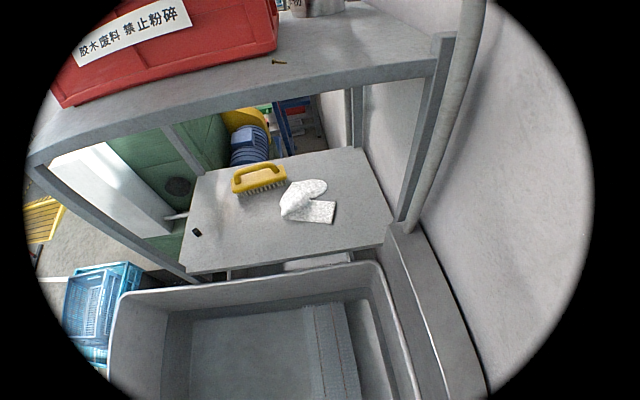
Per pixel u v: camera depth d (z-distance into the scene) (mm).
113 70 250
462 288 313
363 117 674
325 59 230
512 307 213
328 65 219
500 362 231
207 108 222
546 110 142
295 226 577
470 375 261
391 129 473
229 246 568
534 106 152
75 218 2027
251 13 216
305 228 569
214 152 1029
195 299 640
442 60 205
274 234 571
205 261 550
